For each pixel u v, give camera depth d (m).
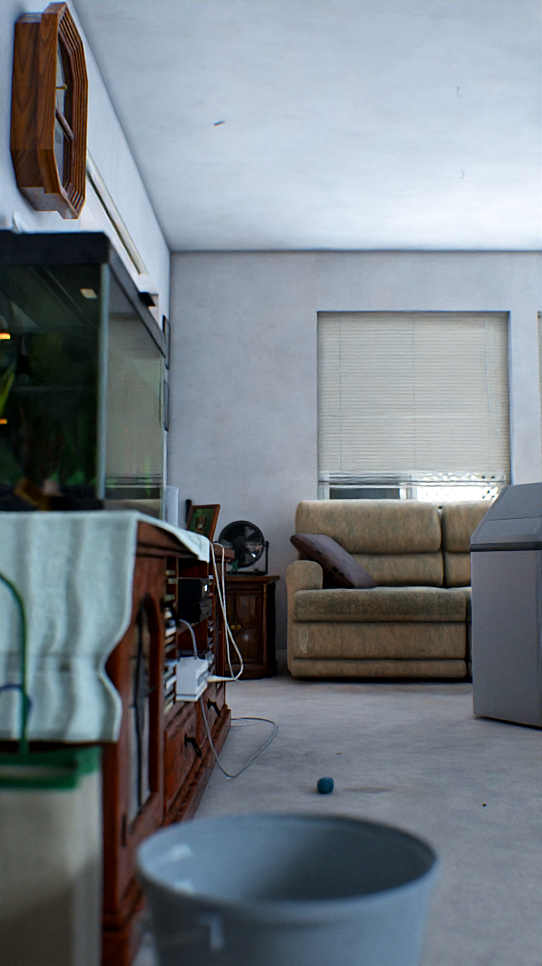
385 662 4.158
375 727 3.015
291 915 0.706
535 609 2.969
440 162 4.173
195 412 5.295
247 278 5.359
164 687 1.625
